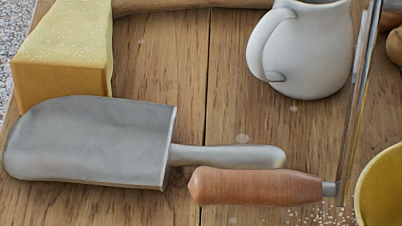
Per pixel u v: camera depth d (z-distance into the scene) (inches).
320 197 21.23
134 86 29.05
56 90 27.09
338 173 20.97
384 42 30.66
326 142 27.22
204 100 28.60
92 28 28.09
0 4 83.29
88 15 28.82
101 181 25.64
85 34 27.79
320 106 28.37
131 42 30.67
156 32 31.06
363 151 26.95
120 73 29.51
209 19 31.67
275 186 21.07
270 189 21.07
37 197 25.64
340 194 21.08
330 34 26.70
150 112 26.45
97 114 26.76
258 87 29.01
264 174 21.24
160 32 31.06
